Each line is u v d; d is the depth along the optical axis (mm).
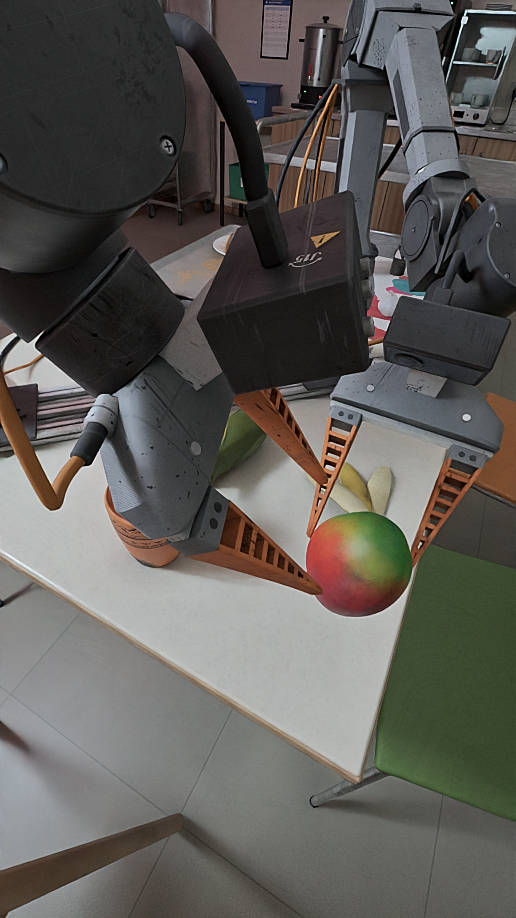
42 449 553
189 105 3186
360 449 583
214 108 3489
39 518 473
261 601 414
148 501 141
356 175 511
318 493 319
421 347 247
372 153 501
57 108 73
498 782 538
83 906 744
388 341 254
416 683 622
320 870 794
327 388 671
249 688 357
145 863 790
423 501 519
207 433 167
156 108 84
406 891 778
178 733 946
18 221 81
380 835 835
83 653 1061
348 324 111
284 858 804
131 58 80
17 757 899
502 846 829
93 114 77
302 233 129
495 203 268
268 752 928
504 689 621
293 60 3033
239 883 776
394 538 249
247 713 348
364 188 520
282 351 121
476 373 246
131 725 953
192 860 796
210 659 373
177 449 151
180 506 148
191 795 867
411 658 648
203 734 947
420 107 353
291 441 257
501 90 2621
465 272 274
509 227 264
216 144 3665
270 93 3017
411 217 353
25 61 69
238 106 94
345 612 270
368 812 860
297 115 1528
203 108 3336
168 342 152
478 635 679
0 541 449
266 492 518
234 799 866
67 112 74
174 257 1053
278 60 3075
